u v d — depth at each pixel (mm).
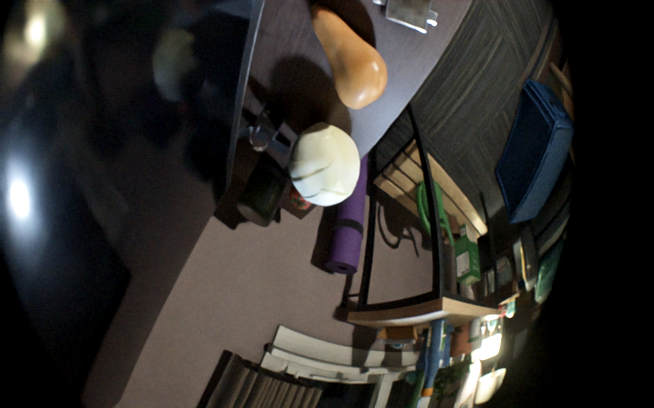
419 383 186
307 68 252
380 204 856
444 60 516
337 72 186
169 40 80
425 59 170
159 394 174
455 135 640
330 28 176
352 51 168
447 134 664
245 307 445
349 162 227
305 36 227
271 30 240
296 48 242
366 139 276
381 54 197
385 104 230
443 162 748
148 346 259
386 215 829
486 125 505
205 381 268
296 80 271
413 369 329
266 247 574
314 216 699
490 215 688
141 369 199
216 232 542
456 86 533
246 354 361
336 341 444
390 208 866
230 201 617
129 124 75
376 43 192
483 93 456
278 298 491
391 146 862
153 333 291
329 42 182
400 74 198
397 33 173
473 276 413
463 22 386
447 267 762
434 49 157
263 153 401
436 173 561
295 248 604
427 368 153
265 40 252
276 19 227
